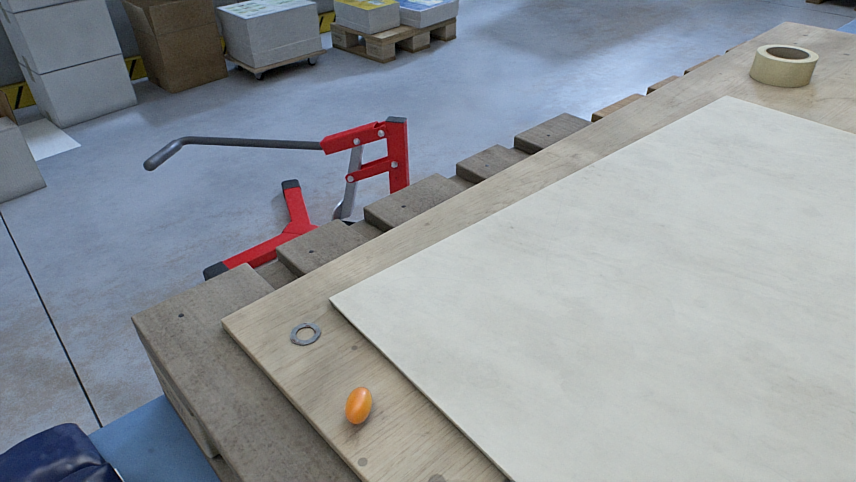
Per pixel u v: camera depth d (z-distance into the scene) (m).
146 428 0.701
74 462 0.649
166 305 0.667
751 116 0.998
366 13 3.239
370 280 0.662
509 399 0.524
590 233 0.729
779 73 1.117
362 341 0.599
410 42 3.427
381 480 0.473
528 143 0.986
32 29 2.445
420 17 3.341
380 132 1.598
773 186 0.811
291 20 3.067
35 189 2.227
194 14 2.915
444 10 3.464
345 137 1.646
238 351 0.607
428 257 0.695
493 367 0.554
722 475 0.460
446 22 3.550
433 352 0.571
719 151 0.898
